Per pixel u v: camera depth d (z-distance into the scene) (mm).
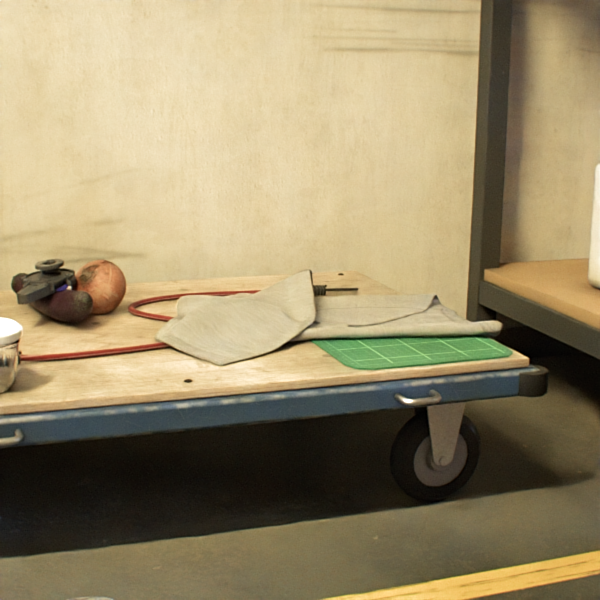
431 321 1515
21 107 1698
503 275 1909
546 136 2024
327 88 1861
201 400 1244
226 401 1250
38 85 1700
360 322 1485
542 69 1992
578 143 2051
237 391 1263
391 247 1965
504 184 2016
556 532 1365
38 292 1467
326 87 1860
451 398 1348
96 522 1369
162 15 1741
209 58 1782
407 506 1439
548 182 2046
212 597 1193
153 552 1295
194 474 1529
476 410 1813
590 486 1508
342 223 1924
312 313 1480
